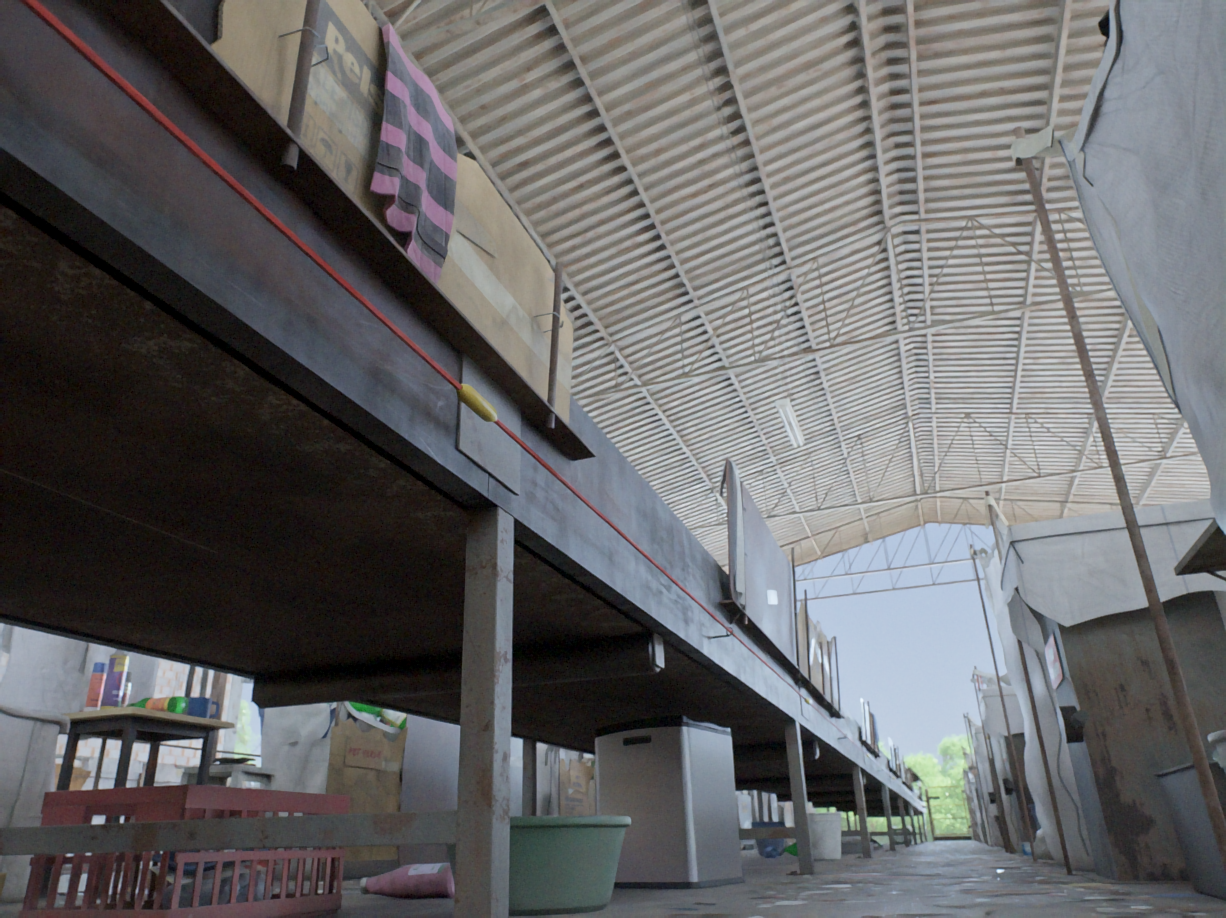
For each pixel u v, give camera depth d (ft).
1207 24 2.722
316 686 7.299
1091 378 4.356
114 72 2.015
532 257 4.677
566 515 4.735
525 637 6.532
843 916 4.864
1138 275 3.499
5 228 2.166
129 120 2.253
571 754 21.696
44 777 9.234
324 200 2.924
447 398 3.661
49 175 1.998
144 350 2.706
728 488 8.506
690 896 7.035
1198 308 2.998
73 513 3.976
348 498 3.882
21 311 2.497
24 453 3.375
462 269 3.910
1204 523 7.641
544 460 4.568
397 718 15.212
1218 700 7.364
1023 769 16.705
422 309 3.531
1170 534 7.716
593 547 5.057
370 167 3.285
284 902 5.598
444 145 3.731
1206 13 2.723
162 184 2.326
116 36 2.259
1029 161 4.917
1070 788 9.390
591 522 5.096
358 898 7.921
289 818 3.807
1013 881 7.785
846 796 28.722
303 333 2.802
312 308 2.870
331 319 2.962
